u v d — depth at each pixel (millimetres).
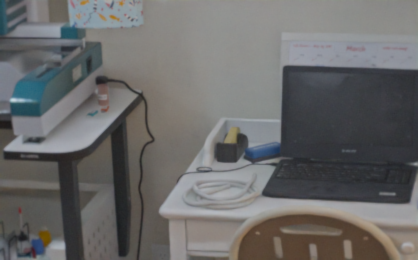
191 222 3020
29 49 3153
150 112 3569
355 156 3230
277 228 2830
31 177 3722
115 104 3343
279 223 2816
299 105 3259
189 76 3508
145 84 3545
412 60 3317
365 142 3221
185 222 3030
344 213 2752
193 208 3001
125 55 3531
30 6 3319
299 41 3384
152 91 3547
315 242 2841
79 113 3272
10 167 3728
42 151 2967
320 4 3358
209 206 2987
